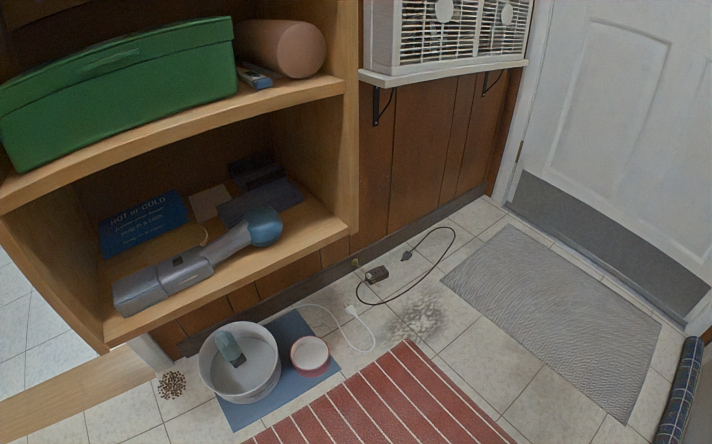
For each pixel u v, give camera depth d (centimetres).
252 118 54.8
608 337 75.2
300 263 85.7
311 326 85.8
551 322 82.0
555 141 97.7
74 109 20.9
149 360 68.3
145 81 23.9
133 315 34.1
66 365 69.2
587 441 54.4
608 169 84.7
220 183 57.1
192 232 45.0
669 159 66.3
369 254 101.8
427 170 99.2
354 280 98.7
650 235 78.0
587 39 74.0
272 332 83.9
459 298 92.0
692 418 47.6
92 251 40.3
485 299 90.4
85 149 22.8
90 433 55.6
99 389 65.2
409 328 84.7
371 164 82.4
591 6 67.4
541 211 112.5
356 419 64.9
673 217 69.9
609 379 65.2
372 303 91.7
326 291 95.4
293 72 32.6
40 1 23.9
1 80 21.3
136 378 69.5
